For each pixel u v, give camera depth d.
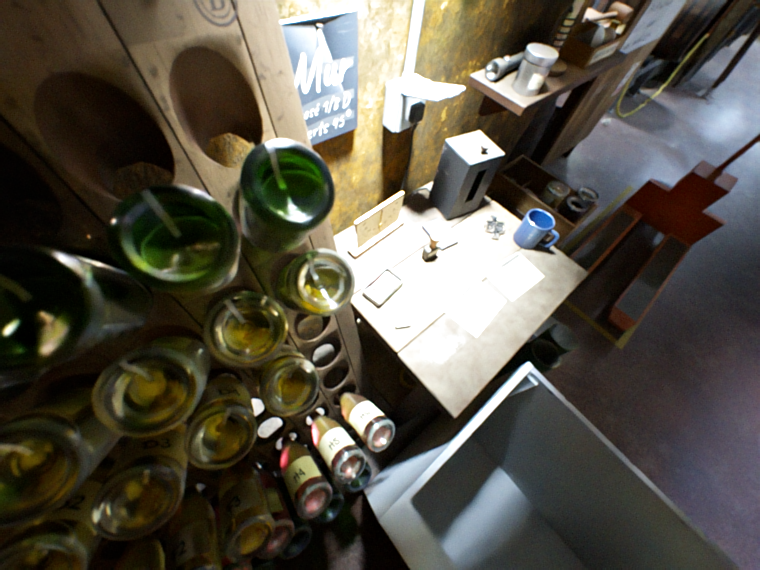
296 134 0.381
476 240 0.878
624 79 2.021
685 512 1.337
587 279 1.973
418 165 0.961
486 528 1.157
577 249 1.985
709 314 1.932
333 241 0.527
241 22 0.288
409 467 0.808
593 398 1.561
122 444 0.461
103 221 0.299
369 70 0.589
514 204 1.323
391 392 1.271
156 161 0.335
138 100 0.269
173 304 0.394
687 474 1.420
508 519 1.180
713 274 2.123
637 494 0.700
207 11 0.268
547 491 1.048
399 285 0.748
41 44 0.220
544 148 2.045
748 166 2.941
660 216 2.172
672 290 2.004
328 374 1.478
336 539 1.160
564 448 0.832
